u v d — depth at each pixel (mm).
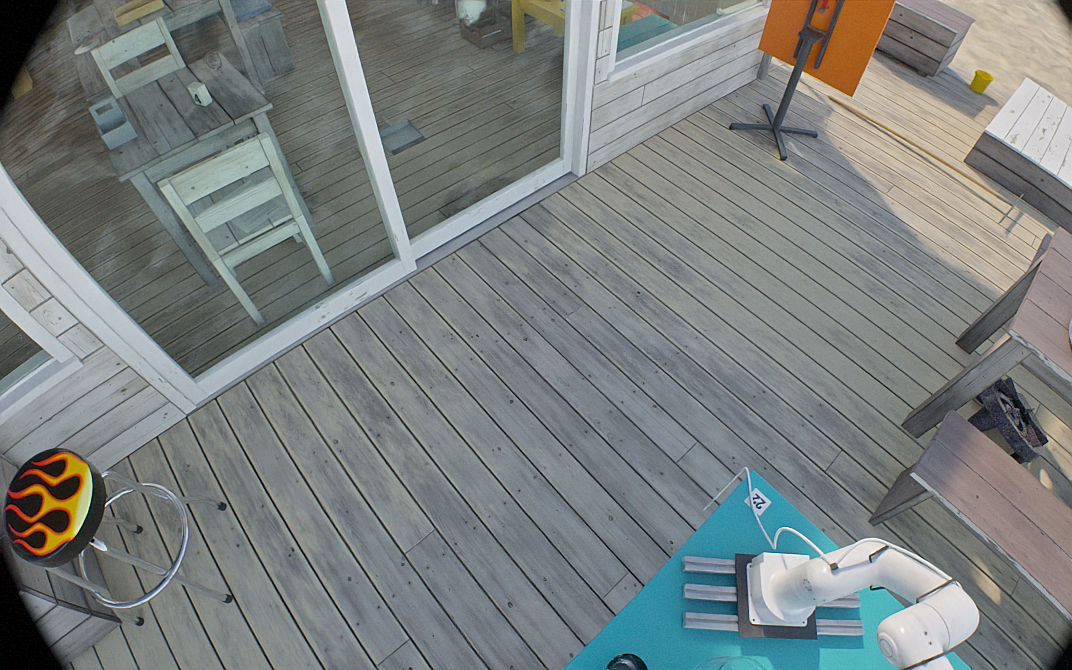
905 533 1926
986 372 1741
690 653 1066
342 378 2250
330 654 1648
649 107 3067
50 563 1114
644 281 2612
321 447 2068
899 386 2306
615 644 1075
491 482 2013
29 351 2258
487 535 1900
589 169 3054
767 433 2163
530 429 2142
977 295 2643
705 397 2251
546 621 1741
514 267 2639
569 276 2618
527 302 2516
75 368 1593
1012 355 1629
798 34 2831
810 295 2596
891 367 2364
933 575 774
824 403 2249
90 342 1601
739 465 2079
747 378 2310
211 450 2037
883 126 3453
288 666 1617
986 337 2300
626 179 3053
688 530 1929
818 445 2135
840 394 2276
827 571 872
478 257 2672
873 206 3009
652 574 1838
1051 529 1485
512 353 2348
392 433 2114
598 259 2688
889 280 2676
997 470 1608
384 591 1775
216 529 1860
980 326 2298
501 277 2601
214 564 1788
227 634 1657
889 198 3060
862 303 2578
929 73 3937
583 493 1999
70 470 1224
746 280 2638
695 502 1991
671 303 2538
